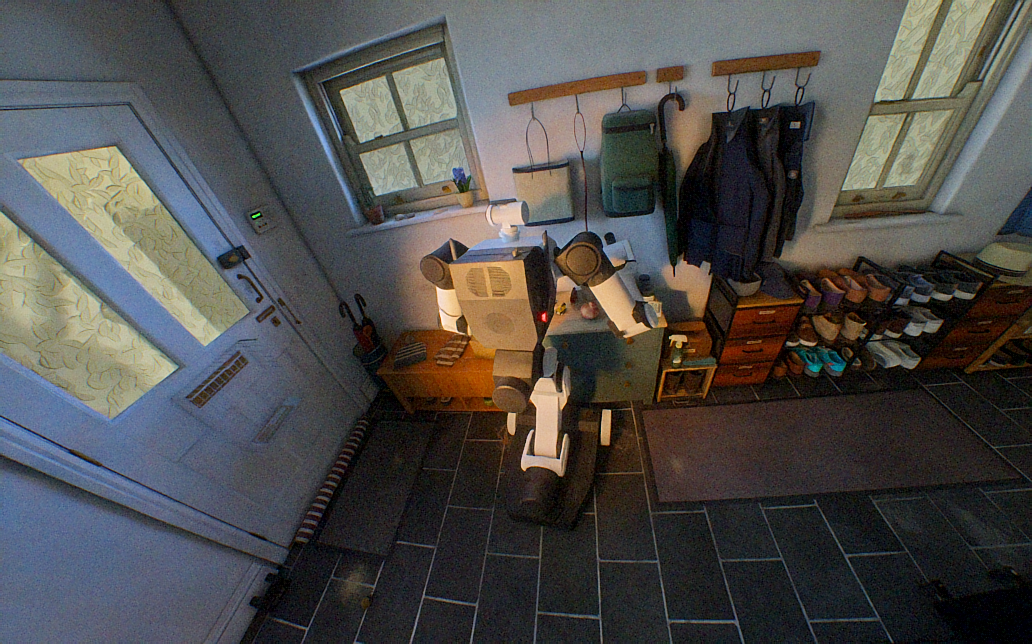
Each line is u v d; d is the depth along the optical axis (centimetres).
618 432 166.7
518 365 89.8
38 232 70.0
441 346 186.6
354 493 159.0
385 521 144.0
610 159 111.7
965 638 67.4
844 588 91.3
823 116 106.1
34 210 69.3
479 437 180.1
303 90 123.0
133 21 89.5
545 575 116.3
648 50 101.7
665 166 120.3
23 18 65.4
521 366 89.4
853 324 135.6
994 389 132.2
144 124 94.6
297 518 145.4
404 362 176.4
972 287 113.0
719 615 94.5
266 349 141.9
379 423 199.4
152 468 91.5
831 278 137.8
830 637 82.5
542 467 123.3
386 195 160.2
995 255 113.0
